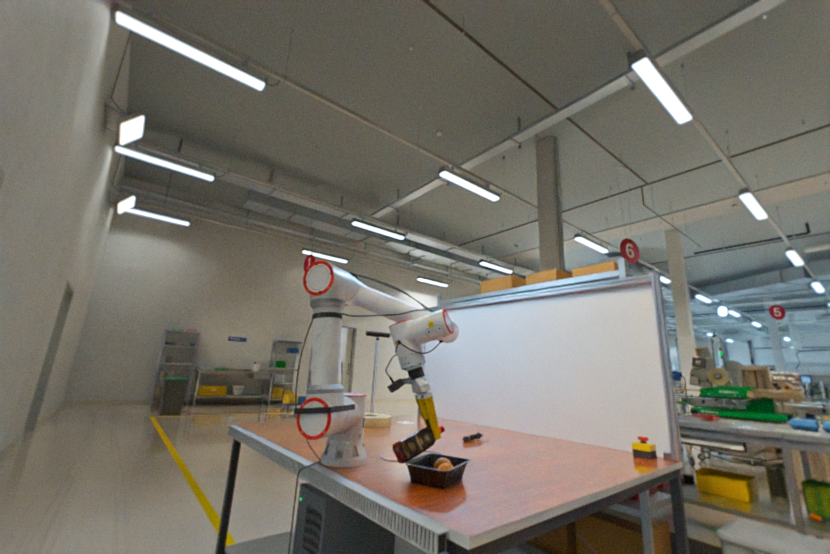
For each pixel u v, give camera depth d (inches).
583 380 72.85
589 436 69.96
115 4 151.99
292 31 204.84
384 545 69.17
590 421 70.35
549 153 281.96
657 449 61.45
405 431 74.62
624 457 59.29
